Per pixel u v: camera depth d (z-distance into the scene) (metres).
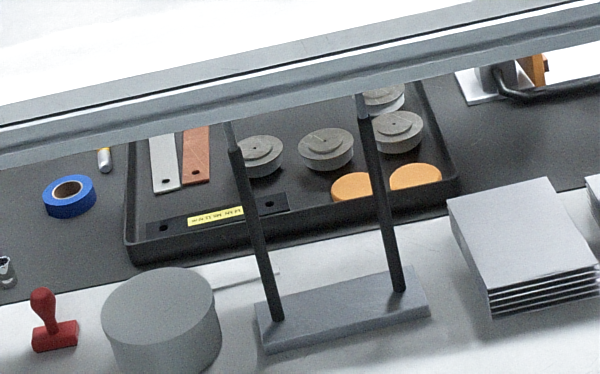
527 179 1.280
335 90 0.820
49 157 0.843
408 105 1.449
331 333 1.141
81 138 0.837
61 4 1.028
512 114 1.387
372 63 0.812
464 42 0.805
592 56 1.434
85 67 0.859
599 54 1.434
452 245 1.219
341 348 1.133
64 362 1.210
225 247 1.299
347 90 0.820
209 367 1.154
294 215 1.281
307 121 1.472
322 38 0.805
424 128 1.400
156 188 1.419
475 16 0.798
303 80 0.826
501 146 1.340
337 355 1.126
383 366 1.100
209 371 1.149
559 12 0.795
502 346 1.086
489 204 1.201
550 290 1.109
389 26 0.801
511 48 0.806
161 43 0.868
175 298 1.168
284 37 0.816
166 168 1.450
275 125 1.482
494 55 0.808
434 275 1.187
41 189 1.492
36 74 0.871
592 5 0.793
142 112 0.828
